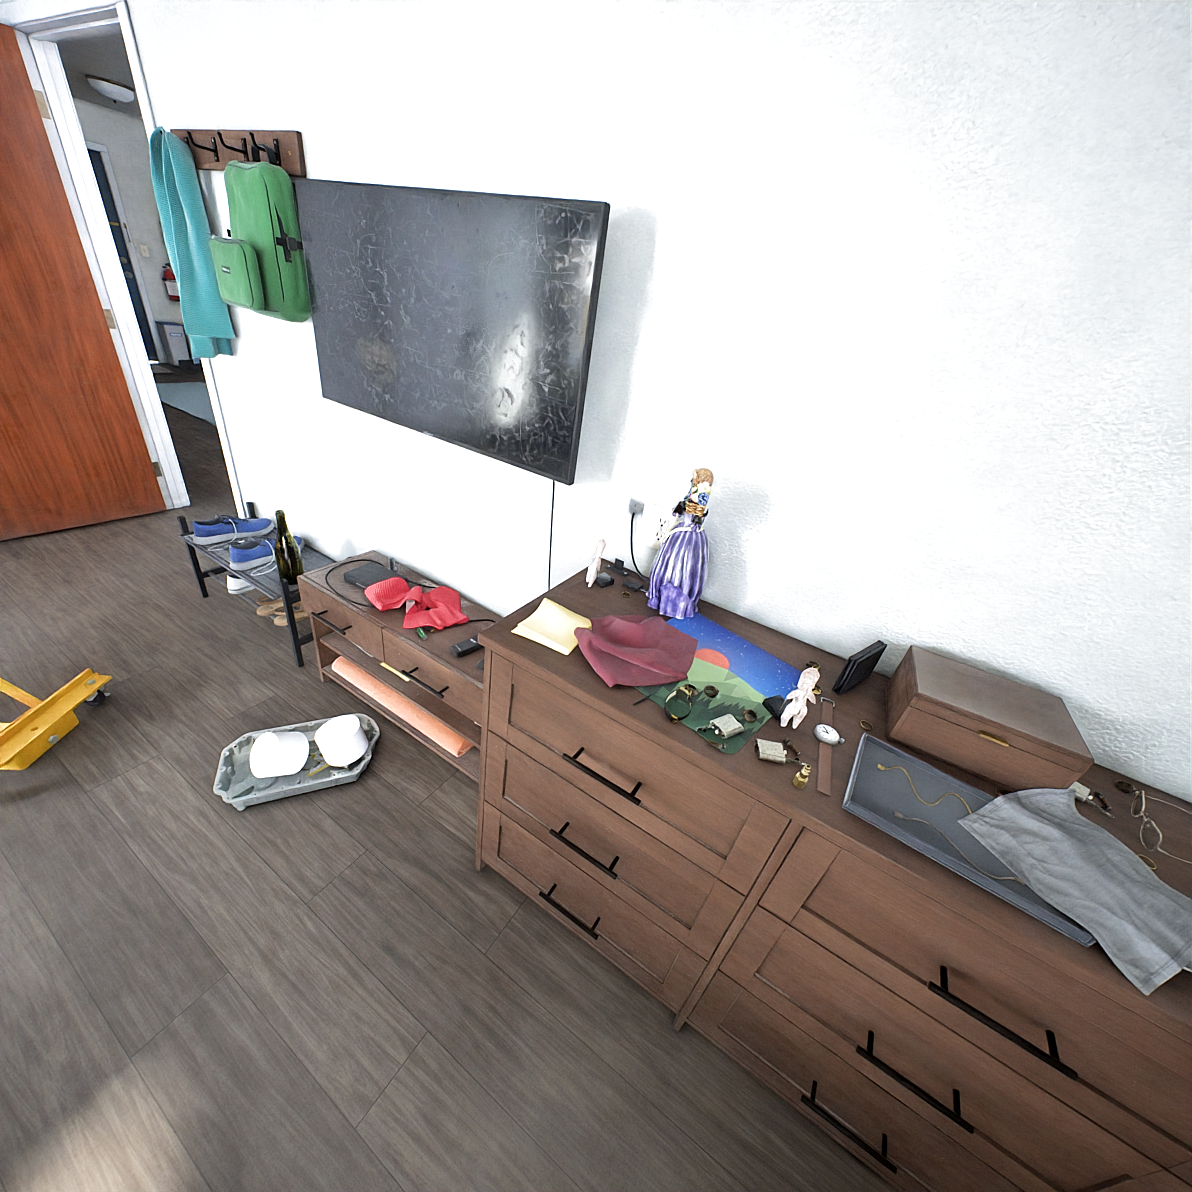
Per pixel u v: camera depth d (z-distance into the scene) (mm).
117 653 1894
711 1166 975
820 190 820
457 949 1226
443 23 1041
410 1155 929
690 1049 1126
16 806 1359
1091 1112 664
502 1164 936
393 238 1178
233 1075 983
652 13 850
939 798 773
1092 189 670
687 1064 1103
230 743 1630
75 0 1622
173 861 1300
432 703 1627
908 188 764
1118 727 877
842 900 763
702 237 935
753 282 919
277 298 1444
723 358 995
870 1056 790
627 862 1021
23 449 2322
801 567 1068
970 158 718
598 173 990
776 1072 1008
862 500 958
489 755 1136
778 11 767
